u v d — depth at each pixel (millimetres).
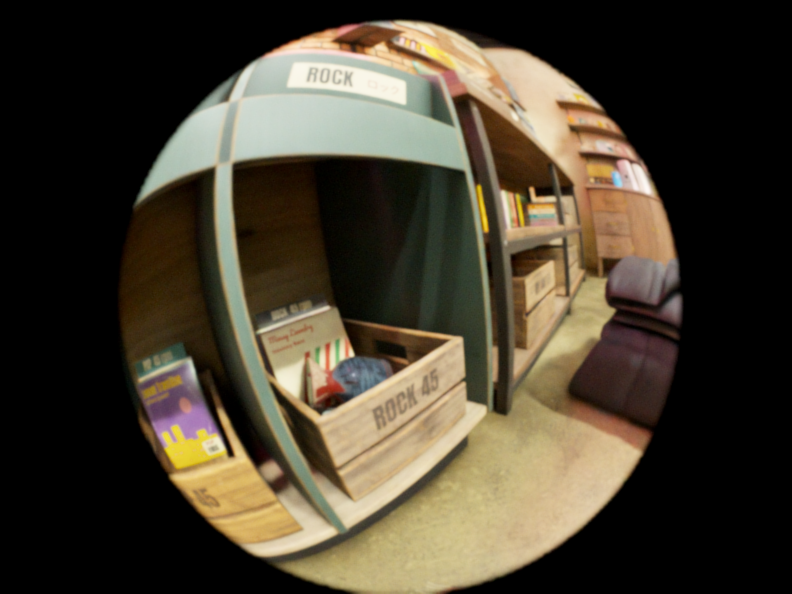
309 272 686
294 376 509
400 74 298
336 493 315
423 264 495
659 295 293
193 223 443
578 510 228
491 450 495
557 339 925
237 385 325
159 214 355
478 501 367
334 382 477
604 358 440
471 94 398
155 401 282
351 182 568
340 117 219
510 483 387
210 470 164
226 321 202
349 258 646
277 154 183
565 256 1073
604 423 423
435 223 451
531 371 764
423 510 373
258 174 546
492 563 199
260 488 203
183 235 427
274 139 177
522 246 590
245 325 183
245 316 182
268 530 194
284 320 539
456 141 358
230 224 166
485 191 488
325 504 233
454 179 397
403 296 554
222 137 140
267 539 187
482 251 413
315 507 251
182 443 303
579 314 1107
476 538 278
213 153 139
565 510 252
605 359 438
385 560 256
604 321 951
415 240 492
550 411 557
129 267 292
